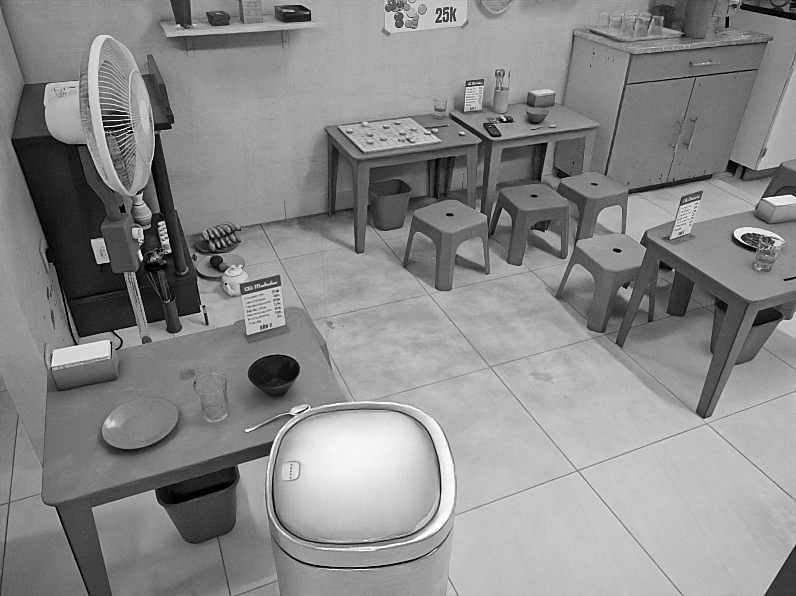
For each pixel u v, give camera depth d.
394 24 2.834
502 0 2.982
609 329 2.407
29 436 1.720
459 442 1.910
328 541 0.983
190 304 2.415
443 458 1.126
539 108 3.045
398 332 2.368
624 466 1.842
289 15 2.455
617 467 1.838
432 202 3.328
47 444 1.271
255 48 2.653
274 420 1.338
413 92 3.048
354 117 2.995
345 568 0.992
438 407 2.035
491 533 1.645
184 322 2.398
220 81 2.667
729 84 3.242
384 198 2.916
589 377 2.171
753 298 1.766
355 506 1.034
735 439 1.939
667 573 1.558
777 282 1.839
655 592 1.516
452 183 3.424
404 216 3.040
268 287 1.525
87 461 1.236
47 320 1.806
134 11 2.408
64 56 2.394
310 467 1.101
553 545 1.618
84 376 1.401
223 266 2.675
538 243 2.970
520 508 1.712
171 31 2.293
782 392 2.124
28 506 1.690
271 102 2.800
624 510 1.712
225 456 1.261
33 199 1.993
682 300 2.456
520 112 3.154
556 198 2.777
